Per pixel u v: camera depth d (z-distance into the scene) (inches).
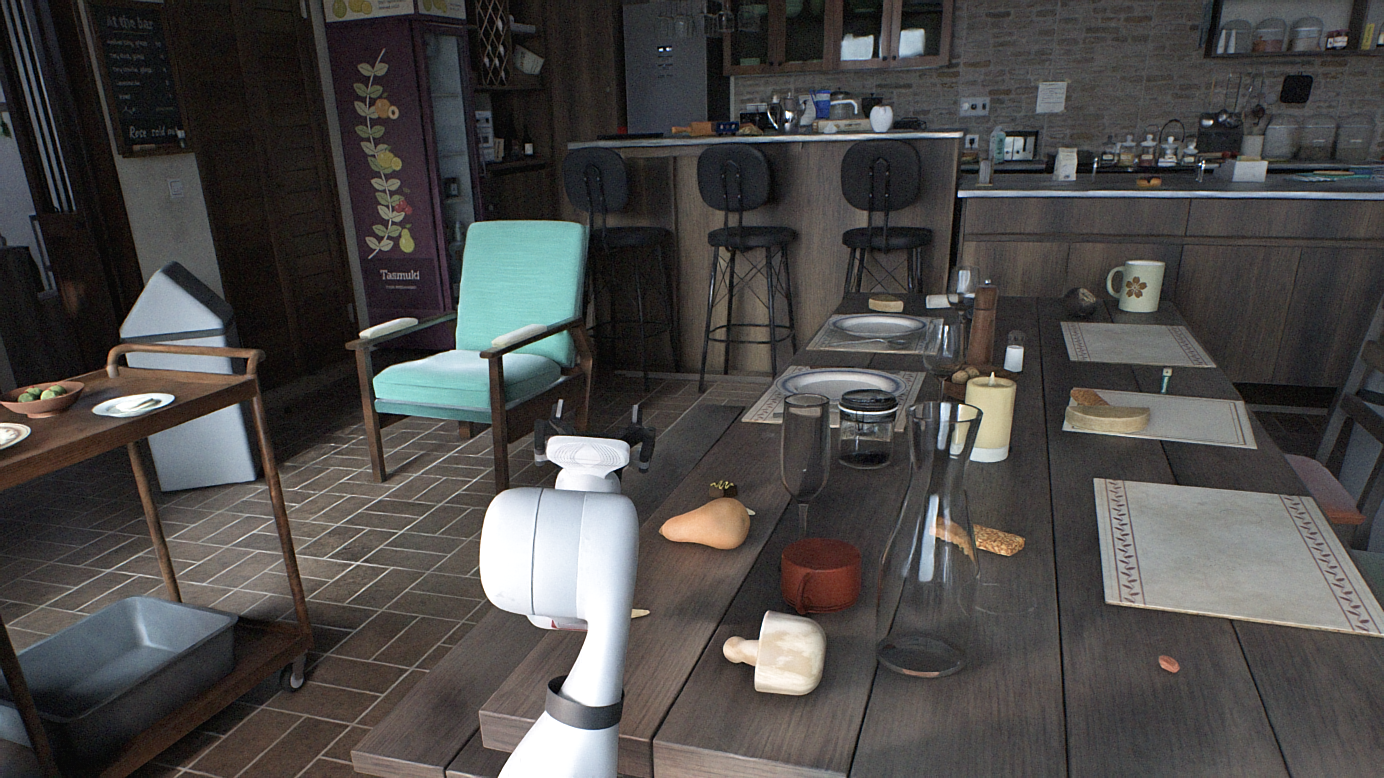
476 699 60.62
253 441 155.26
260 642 95.06
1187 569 45.23
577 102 271.25
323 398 199.12
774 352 181.33
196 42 176.30
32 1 147.90
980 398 58.78
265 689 96.53
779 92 281.51
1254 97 243.73
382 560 123.88
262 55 192.25
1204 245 162.08
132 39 161.94
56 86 153.81
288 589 117.27
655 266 201.58
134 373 89.82
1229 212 158.78
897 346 87.08
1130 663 38.38
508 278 155.33
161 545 98.12
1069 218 167.35
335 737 88.48
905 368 82.05
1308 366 164.41
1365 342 85.76
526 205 267.89
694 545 50.50
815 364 84.47
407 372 141.70
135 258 169.02
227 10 182.30
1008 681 37.57
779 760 33.67
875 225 181.93
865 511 53.73
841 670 38.83
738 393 188.83
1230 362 168.33
